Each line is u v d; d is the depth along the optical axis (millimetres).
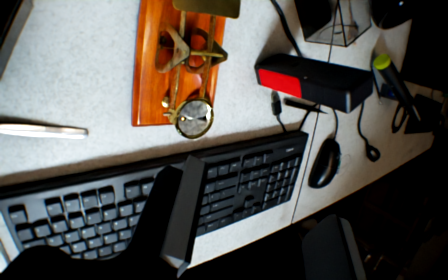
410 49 614
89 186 256
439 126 1122
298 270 597
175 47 218
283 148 415
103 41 235
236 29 316
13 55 191
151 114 278
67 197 244
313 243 97
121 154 288
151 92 269
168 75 273
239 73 343
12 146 215
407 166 2273
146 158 309
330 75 275
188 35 269
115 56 247
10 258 243
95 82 245
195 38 275
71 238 260
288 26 362
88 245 279
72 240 262
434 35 556
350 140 595
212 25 224
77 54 225
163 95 278
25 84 206
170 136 318
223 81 333
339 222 90
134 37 251
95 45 232
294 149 435
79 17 214
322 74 281
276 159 419
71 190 246
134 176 284
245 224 470
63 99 232
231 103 353
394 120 729
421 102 785
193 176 74
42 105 222
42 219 238
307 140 448
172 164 308
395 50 592
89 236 273
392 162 867
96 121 259
